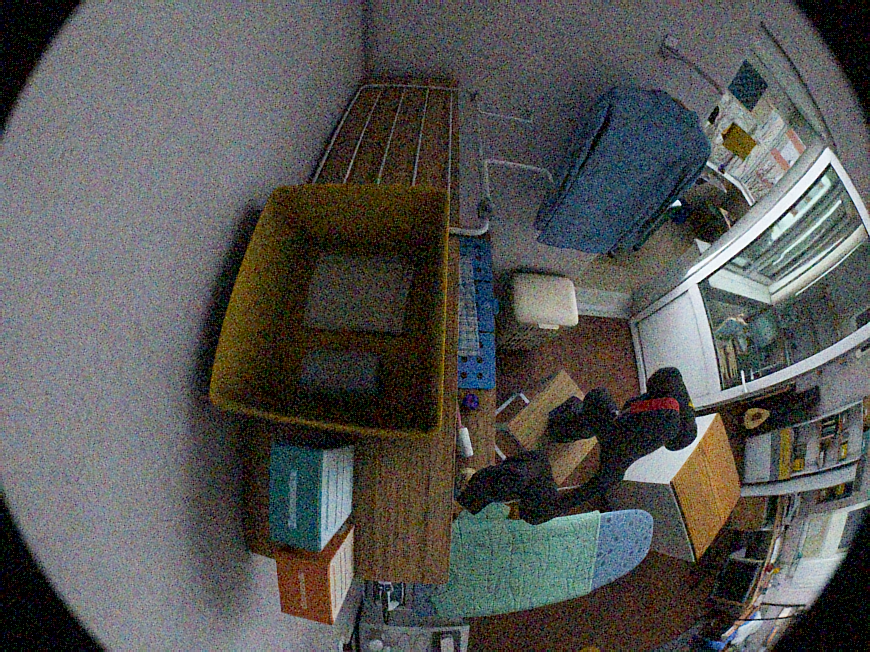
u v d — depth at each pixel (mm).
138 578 61
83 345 83
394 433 211
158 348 164
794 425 1145
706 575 1209
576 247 1120
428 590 750
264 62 220
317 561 167
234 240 273
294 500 173
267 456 299
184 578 115
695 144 535
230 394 235
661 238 2703
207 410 231
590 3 369
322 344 358
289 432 315
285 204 320
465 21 496
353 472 303
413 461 318
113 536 61
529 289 1564
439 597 737
